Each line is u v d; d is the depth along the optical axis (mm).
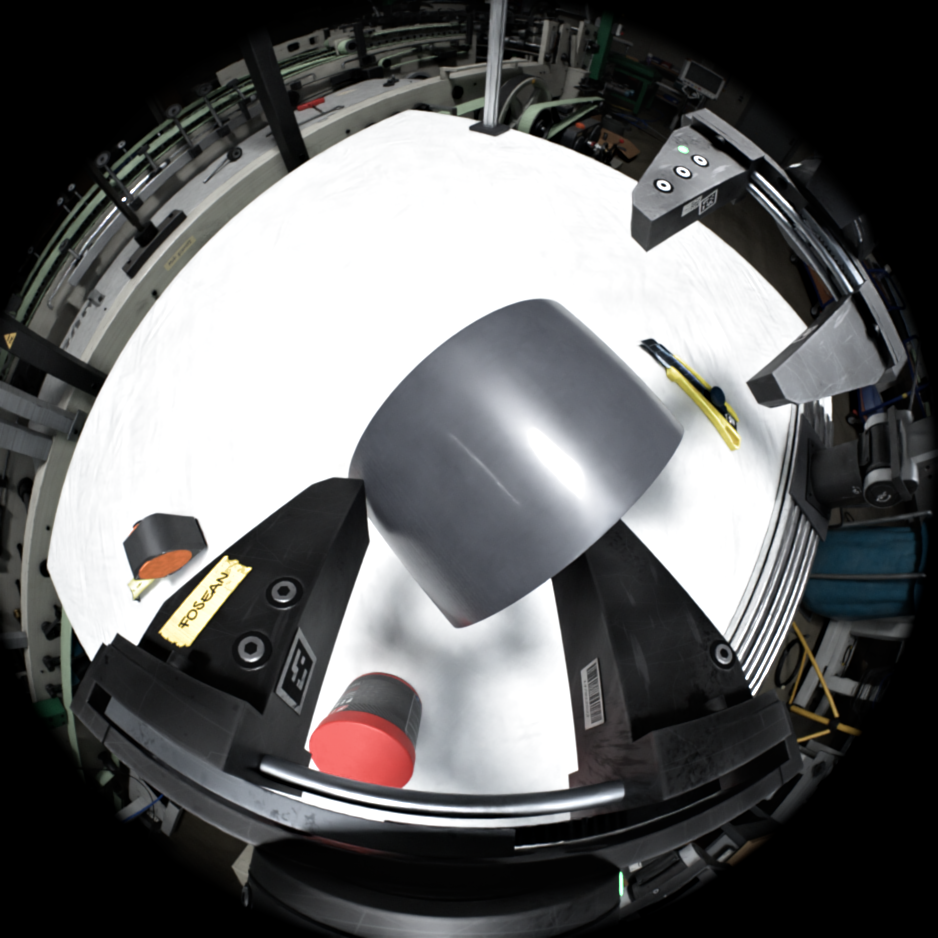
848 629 714
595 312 325
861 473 165
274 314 327
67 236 243
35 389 374
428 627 272
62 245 227
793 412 303
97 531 280
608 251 345
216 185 475
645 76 1149
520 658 266
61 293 337
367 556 282
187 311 334
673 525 286
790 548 254
